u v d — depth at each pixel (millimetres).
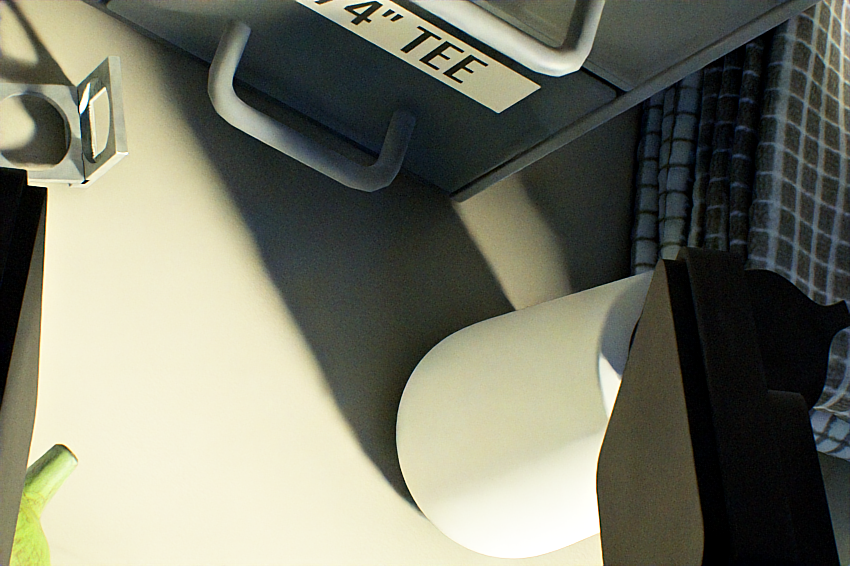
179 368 666
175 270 675
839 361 711
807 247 712
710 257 185
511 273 737
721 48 598
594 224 760
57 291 653
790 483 175
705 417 170
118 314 661
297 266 696
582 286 750
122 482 646
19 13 672
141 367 660
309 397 686
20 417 181
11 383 167
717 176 728
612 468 197
